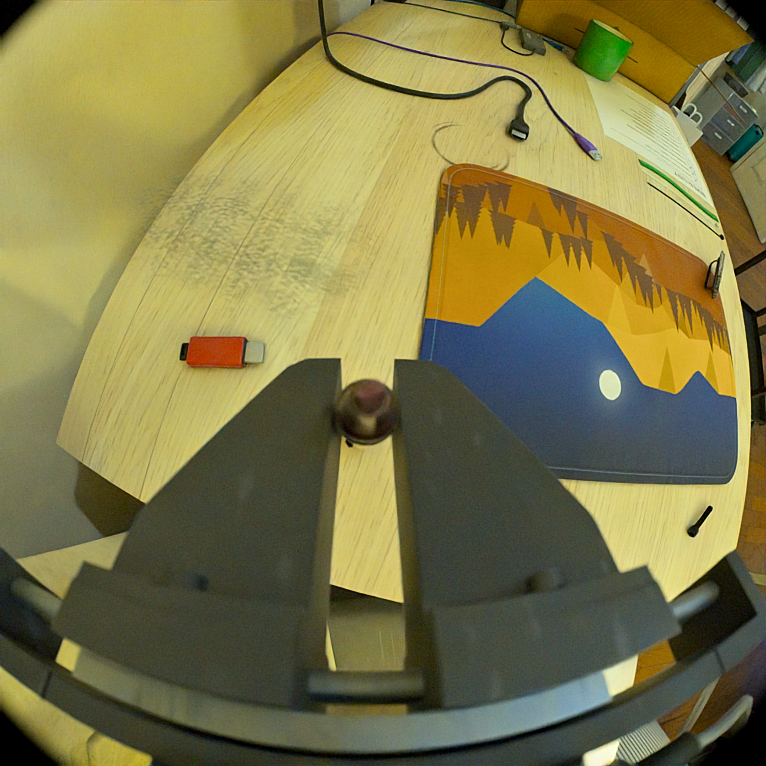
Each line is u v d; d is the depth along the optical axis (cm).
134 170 23.7
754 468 96.5
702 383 21.3
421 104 26.9
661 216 26.2
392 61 29.3
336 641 56.0
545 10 31.9
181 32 18.1
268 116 25.4
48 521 22.3
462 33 33.8
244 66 29.8
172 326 19.8
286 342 20.1
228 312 20.3
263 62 32.6
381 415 5.7
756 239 142.2
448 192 23.4
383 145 24.8
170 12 15.1
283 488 5.5
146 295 20.3
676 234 25.8
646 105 34.6
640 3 20.1
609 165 27.3
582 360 20.8
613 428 19.7
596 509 18.6
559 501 5.4
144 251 21.1
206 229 21.8
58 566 9.3
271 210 22.4
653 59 30.2
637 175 27.6
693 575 17.4
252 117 25.3
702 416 20.5
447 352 20.2
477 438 6.9
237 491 5.4
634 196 26.4
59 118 12.8
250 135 24.6
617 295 22.4
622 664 18.2
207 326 20.0
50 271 18.8
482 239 22.5
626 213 25.5
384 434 6.9
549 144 26.9
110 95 16.1
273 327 20.2
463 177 24.0
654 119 33.4
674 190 28.1
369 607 58.5
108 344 19.2
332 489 7.3
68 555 10.6
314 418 7.3
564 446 19.2
